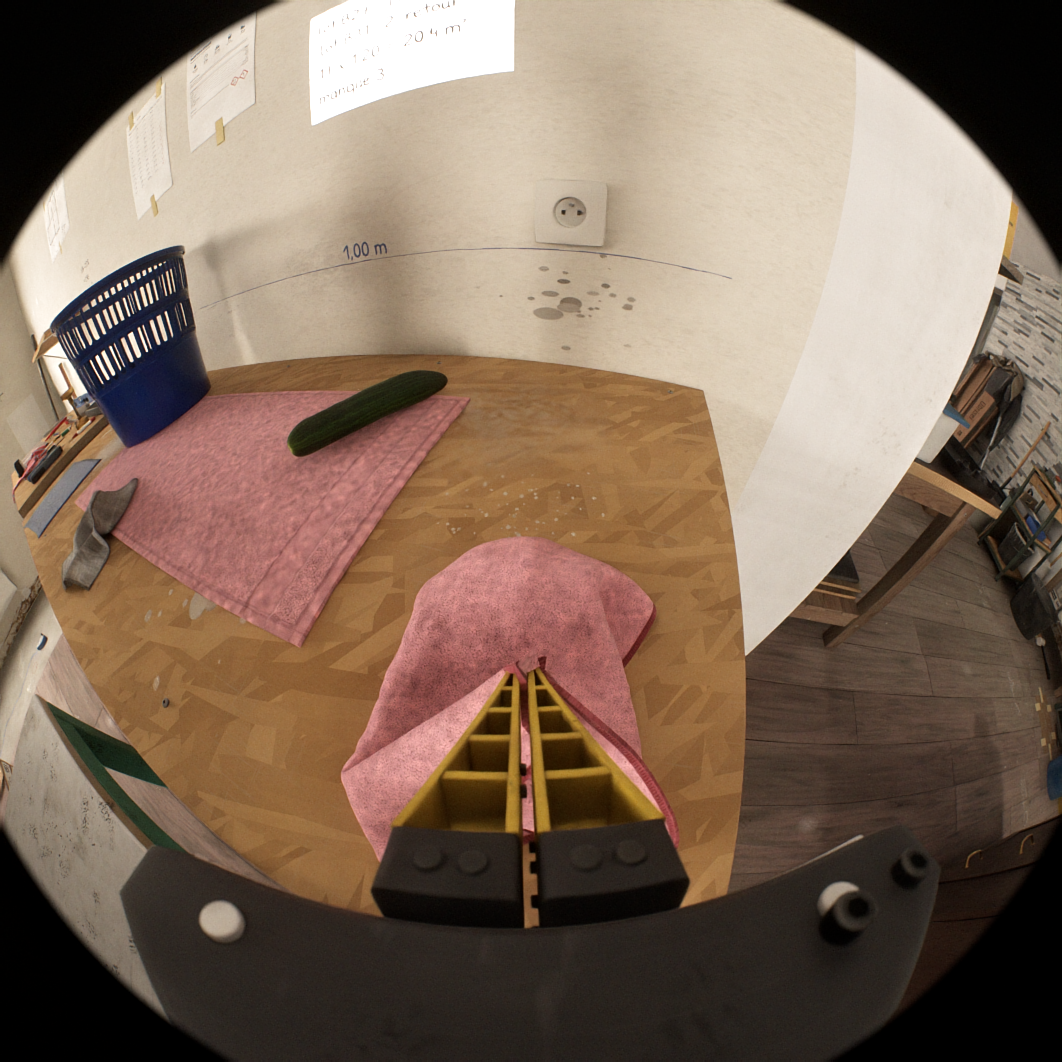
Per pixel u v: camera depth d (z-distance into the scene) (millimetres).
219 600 220
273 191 309
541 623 187
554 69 172
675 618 225
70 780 77
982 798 467
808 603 932
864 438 399
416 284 429
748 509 571
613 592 217
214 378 569
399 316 473
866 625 1094
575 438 354
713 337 390
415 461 322
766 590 705
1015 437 1269
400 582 243
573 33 125
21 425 721
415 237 374
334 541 260
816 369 364
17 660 687
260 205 325
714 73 131
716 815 146
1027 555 928
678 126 203
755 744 868
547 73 178
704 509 291
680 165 241
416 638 188
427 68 174
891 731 802
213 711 170
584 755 72
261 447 353
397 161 286
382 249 391
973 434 1754
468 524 278
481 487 305
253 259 406
